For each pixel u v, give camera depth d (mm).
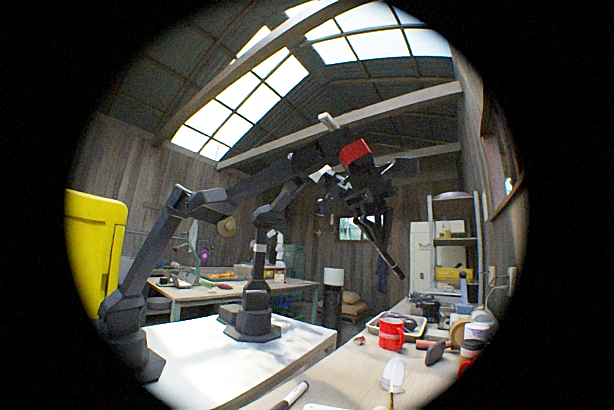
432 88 1633
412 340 676
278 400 363
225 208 382
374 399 370
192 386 357
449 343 582
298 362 539
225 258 3769
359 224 372
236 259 3962
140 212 2696
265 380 423
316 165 368
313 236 4899
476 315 600
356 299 3554
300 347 610
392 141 4044
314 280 4638
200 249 3397
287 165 354
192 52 2124
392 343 621
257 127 3376
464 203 1723
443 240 1673
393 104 1845
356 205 366
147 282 1475
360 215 375
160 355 452
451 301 1194
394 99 1848
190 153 3350
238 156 3334
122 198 2518
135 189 2654
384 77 2368
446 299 1215
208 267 3434
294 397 361
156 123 2806
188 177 3299
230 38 2119
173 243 3047
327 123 2097
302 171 363
